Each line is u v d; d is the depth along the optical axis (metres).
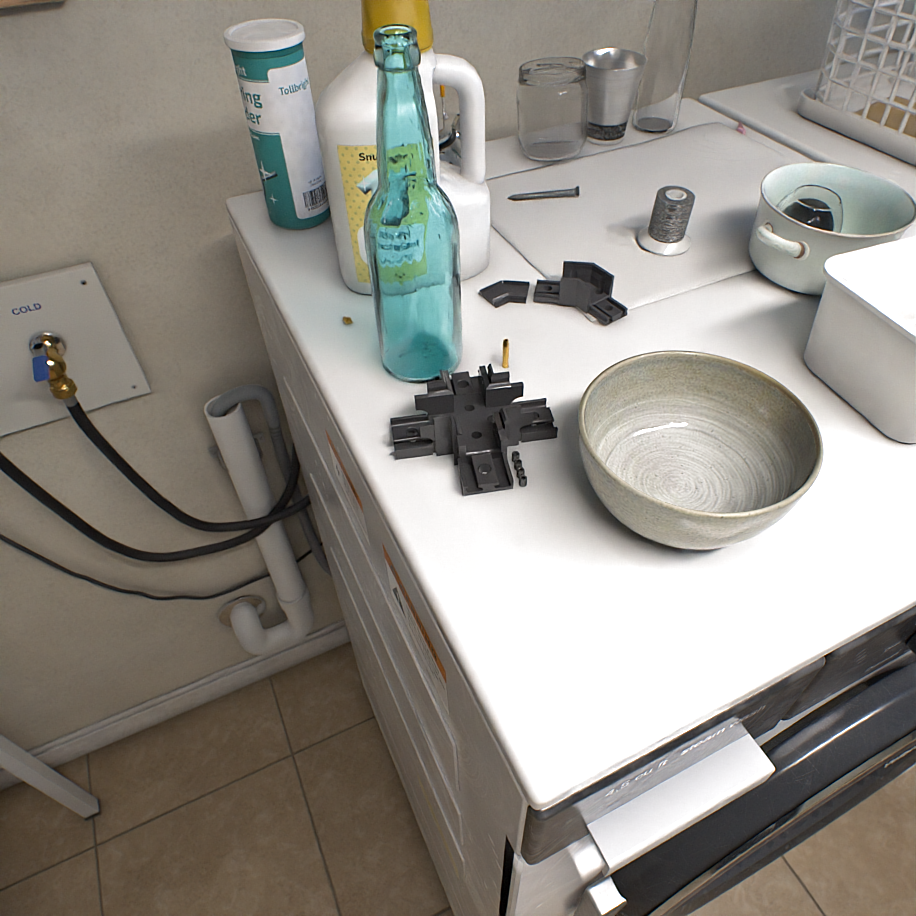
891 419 0.504
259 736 1.704
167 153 0.897
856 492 0.481
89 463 1.155
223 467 1.224
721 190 0.791
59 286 0.931
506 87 1.042
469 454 0.497
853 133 0.880
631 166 0.838
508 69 1.025
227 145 0.923
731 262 0.685
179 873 1.501
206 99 0.876
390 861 1.510
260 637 1.574
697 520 0.385
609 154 0.864
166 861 1.517
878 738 0.555
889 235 0.583
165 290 1.016
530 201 0.780
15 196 0.854
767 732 0.530
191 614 1.528
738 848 0.559
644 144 0.883
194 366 1.121
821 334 0.543
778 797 0.552
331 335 0.617
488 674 0.393
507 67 1.022
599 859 0.578
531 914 0.615
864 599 0.422
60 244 0.912
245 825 1.565
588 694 0.384
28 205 0.866
